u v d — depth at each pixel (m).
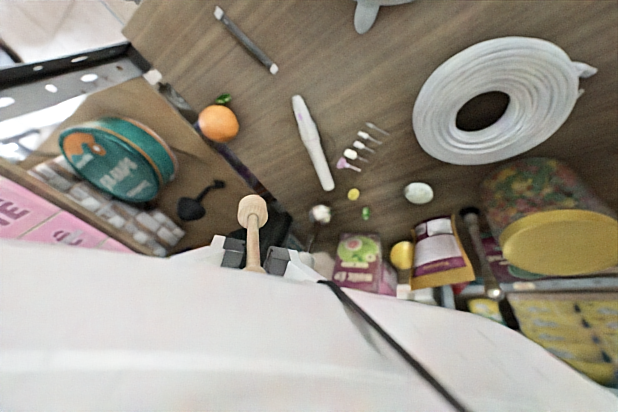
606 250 0.382
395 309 0.097
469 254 0.646
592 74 0.388
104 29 1.520
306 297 0.087
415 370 0.060
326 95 0.472
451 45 0.392
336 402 0.059
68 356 0.051
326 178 0.557
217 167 0.652
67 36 1.599
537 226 0.378
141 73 0.540
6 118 0.377
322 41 0.421
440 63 0.407
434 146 0.434
